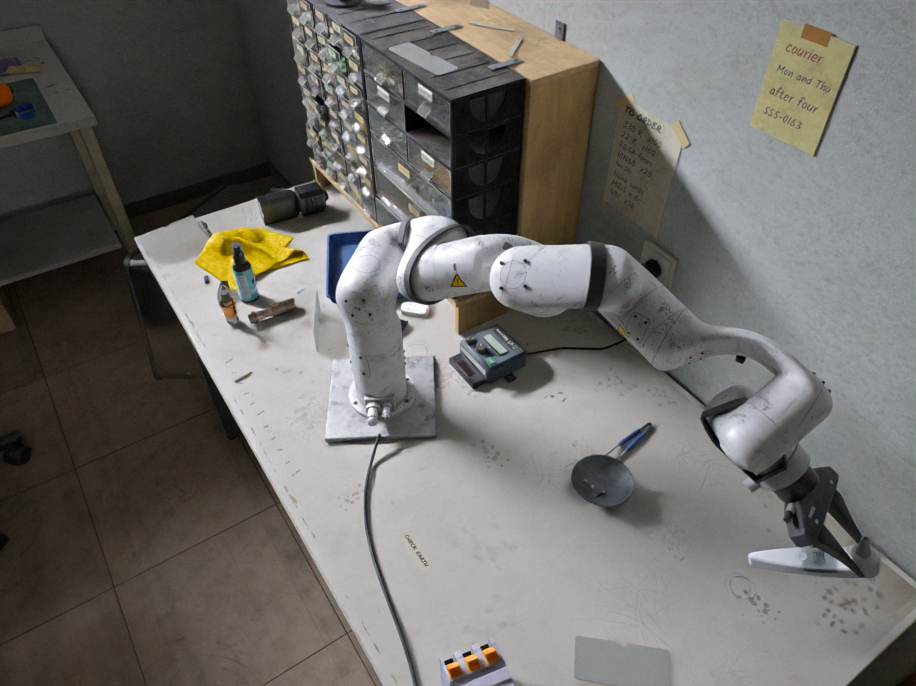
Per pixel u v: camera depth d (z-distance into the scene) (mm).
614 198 1342
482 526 1144
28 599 1837
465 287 1045
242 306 1529
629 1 1130
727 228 1142
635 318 909
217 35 2840
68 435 2219
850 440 1103
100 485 2087
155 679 1693
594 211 1411
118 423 2254
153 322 1996
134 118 2849
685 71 1091
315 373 1387
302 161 2878
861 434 1081
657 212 1260
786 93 961
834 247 994
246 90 3038
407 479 1208
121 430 2233
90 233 2652
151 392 2348
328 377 1379
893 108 856
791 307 1097
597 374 1387
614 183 1326
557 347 1441
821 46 897
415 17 1371
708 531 1139
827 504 940
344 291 1098
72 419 2265
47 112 2099
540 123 1240
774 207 1051
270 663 1719
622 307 899
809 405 829
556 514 1160
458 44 1277
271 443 1263
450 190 1255
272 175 3305
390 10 1397
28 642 1757
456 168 1209
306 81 1628
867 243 951
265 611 1812
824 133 941
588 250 886
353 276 1096
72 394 2342
